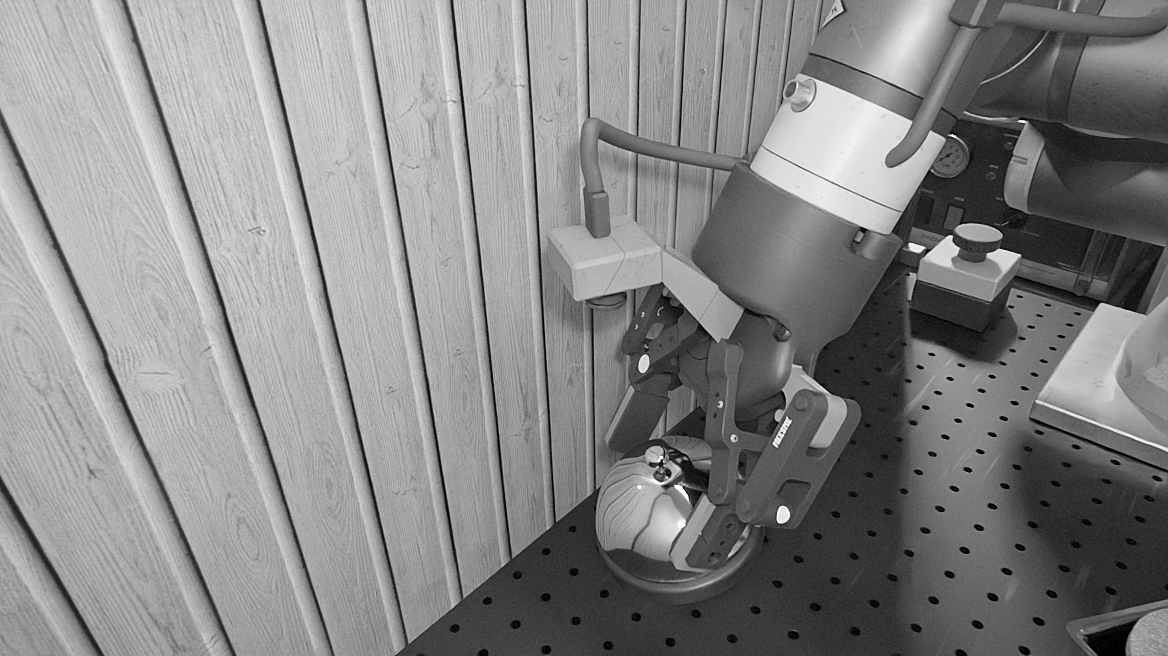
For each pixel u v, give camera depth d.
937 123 0.283
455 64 0.328
